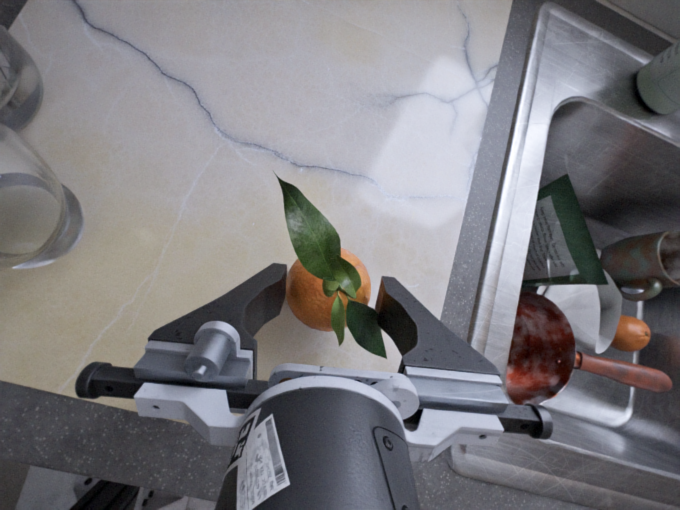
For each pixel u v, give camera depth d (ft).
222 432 0.318
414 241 0.859
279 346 0.742
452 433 0.346
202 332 0.356
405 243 0.852
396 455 0.258
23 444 0.615
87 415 0.645
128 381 0.349
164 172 0.746
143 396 0.332
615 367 1.293
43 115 0.708
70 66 0.736
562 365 1.295
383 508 0.209
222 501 0.231
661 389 1.279
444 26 0.994
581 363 1.300
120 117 0.743
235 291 0.499
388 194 0.863
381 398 0.302
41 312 0.651
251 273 0.754
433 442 0.330
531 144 0.992
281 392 0.291
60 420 0.634
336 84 0.880
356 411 0.270
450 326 0.848
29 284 0.654
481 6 1.041
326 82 0.874
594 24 1.135
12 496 2.885
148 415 0.345
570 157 1.342
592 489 0.854
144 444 0.658
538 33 1.065
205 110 0.789
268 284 0.534
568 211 1.103
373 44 0.927
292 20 0.881
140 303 0.693
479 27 1.025
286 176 0.809
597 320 1.359
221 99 0.803
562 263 1.142
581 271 1.104
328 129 0.854
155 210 0.729
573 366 1.262
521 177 0.964
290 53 0.864
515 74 1.032
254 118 0.814
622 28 1.181
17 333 0.637
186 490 0.662
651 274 1.419
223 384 0.359
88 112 0.730
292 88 0.850
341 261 0.460
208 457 0.680
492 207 0.934
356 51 0.911
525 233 0.936
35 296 0.653
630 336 1.465
